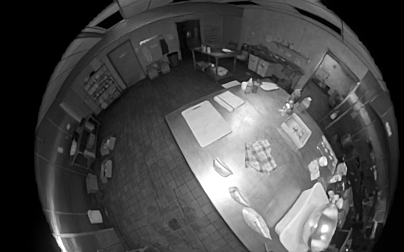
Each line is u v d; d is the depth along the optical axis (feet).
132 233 3.646
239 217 1.909
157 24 3.326
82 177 3.220
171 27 4.713
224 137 2.563
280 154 2.414
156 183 4.944
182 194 4.800
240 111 2.884
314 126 2.855
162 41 6.042
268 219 1.858
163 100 7.223
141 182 4.914
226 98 2.994
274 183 2.156
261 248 1.582
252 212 1.490
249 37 6.569
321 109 7.846
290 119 2.854
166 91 7.698
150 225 4.049
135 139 5.928
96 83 3.732
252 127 2.684
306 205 1.390
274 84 3.443
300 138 2.596
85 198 2.765
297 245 1.081
